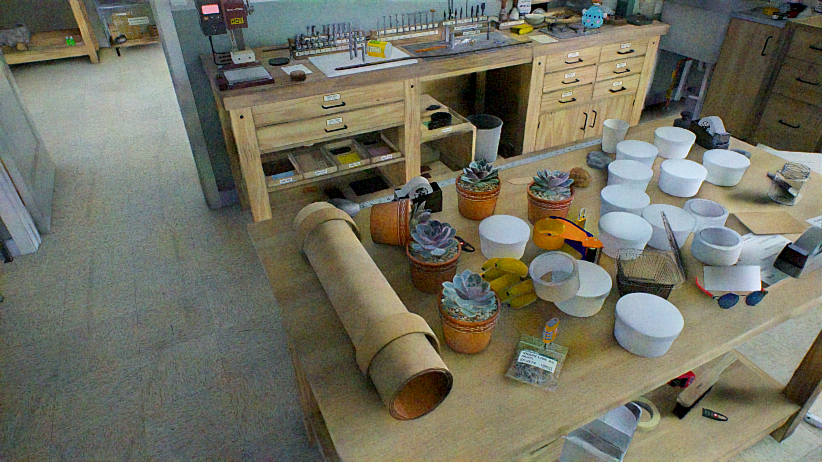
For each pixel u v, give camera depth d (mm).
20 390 2021
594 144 1723
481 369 950
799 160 2576
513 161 1632
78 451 1803
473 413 873
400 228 1188
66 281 2565
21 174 2713
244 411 1930
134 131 4072
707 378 1690
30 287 2530
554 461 1430
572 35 2867
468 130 2851
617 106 3275
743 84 3459
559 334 1019
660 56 4177
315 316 1069
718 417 1644
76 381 2054
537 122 3038
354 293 959
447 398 898
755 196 1441
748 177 1530
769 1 3650
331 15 2849
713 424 1637
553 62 2863
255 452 1792
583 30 2879
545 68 2862
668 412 1675
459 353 982
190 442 1827
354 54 2580
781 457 1755
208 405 1954
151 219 3021
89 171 3525
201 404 1958
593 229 1317
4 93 2909
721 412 1673
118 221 3008
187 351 2177
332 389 917
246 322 2315
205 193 3108
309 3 2765
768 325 1046
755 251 1228
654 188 1483
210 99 2788
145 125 4168
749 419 1651
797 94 3188
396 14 2725
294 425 1878
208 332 2267
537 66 2827
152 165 3588
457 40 2822
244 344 2206
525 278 1120
